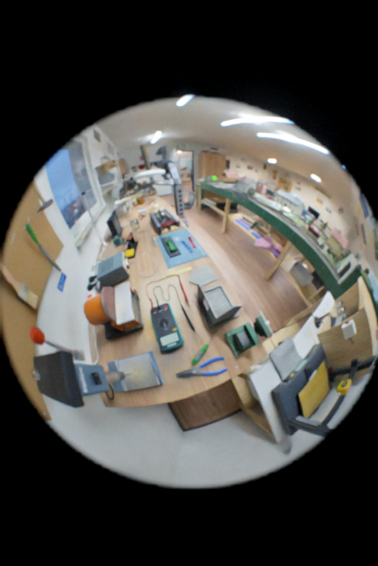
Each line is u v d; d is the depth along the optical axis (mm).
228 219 1779
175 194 1474
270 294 1363
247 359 336
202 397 821
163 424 460
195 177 3421
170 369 327
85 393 70
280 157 1194
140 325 373
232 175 1410
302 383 236
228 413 704
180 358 347
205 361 342
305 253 711
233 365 330
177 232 688
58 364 57
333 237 599
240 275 1516
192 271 518
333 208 1374
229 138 1076
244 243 1887
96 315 283
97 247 650
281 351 378
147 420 372
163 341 345
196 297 449
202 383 304
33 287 110
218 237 1955
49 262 191
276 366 344
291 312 1218
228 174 1390
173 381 307
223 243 1864
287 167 1870
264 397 289
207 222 2257
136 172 2425
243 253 1745
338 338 231
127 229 773
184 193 3780
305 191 2270
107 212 886
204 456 202
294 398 209
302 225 880
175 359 345
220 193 1438
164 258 567
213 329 396
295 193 2878
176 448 295
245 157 2613
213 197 2353
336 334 248
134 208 1061
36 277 125
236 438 321
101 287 459
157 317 386
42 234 127
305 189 2190
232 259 1668
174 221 679
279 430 158
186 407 764
